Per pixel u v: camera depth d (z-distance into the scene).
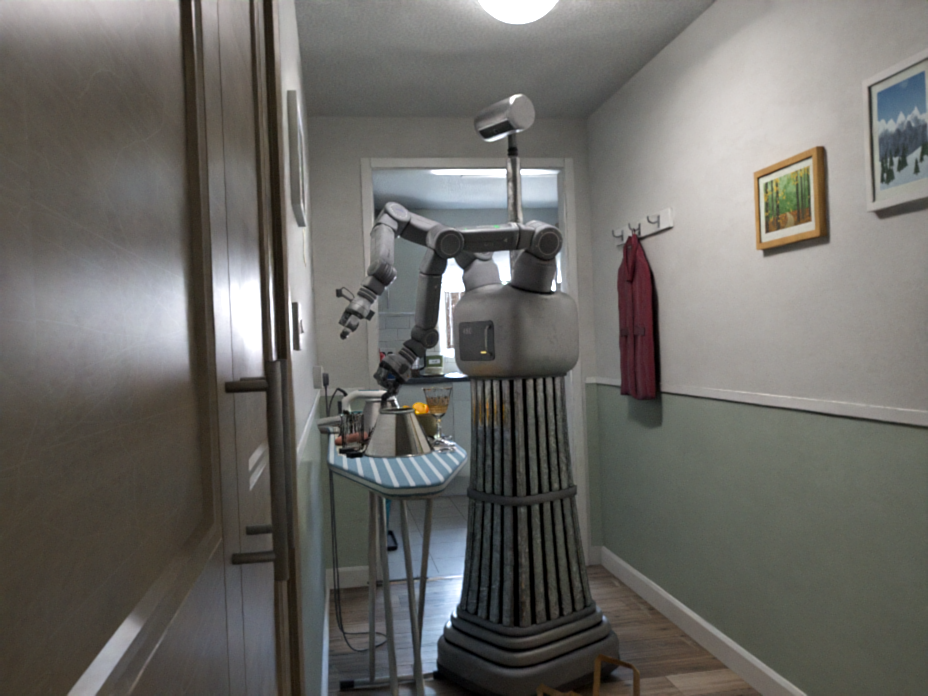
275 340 1.203
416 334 2.485
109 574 0.338
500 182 5.520
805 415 2.236
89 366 0.322
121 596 0.355
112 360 0.356
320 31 2.772
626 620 3.207
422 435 2.105
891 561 1.909
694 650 2.876
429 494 1.653
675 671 2.703
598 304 3.940
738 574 2.652
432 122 3.872
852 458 2.039
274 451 0.639
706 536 2.873
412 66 3.156
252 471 0.849
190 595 0.459
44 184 0.280
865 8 1.923
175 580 0.439
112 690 0.312
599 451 4.013
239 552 0.683
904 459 1.852
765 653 2.501
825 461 2.153
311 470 2.379
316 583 2.416
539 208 6.641
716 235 2.709
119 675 0.323
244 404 0.764
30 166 0.267
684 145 2.923
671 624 3.143
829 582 2.157
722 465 2.732
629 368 3.355
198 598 0.484
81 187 0.321
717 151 2.679
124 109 0.396
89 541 0.313
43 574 0.235
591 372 4.010
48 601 0.267
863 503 2.003
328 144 3.789
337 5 2.567
